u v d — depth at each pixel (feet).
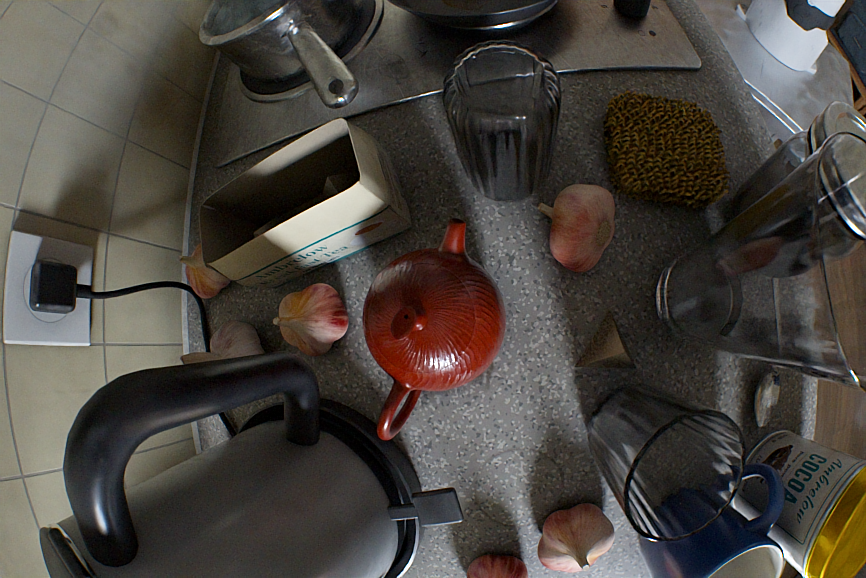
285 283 0.906
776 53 0.869
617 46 0.733
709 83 0.670
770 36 0.833
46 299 0.467
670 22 0.691
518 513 0.704
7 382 0.369
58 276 0.505
